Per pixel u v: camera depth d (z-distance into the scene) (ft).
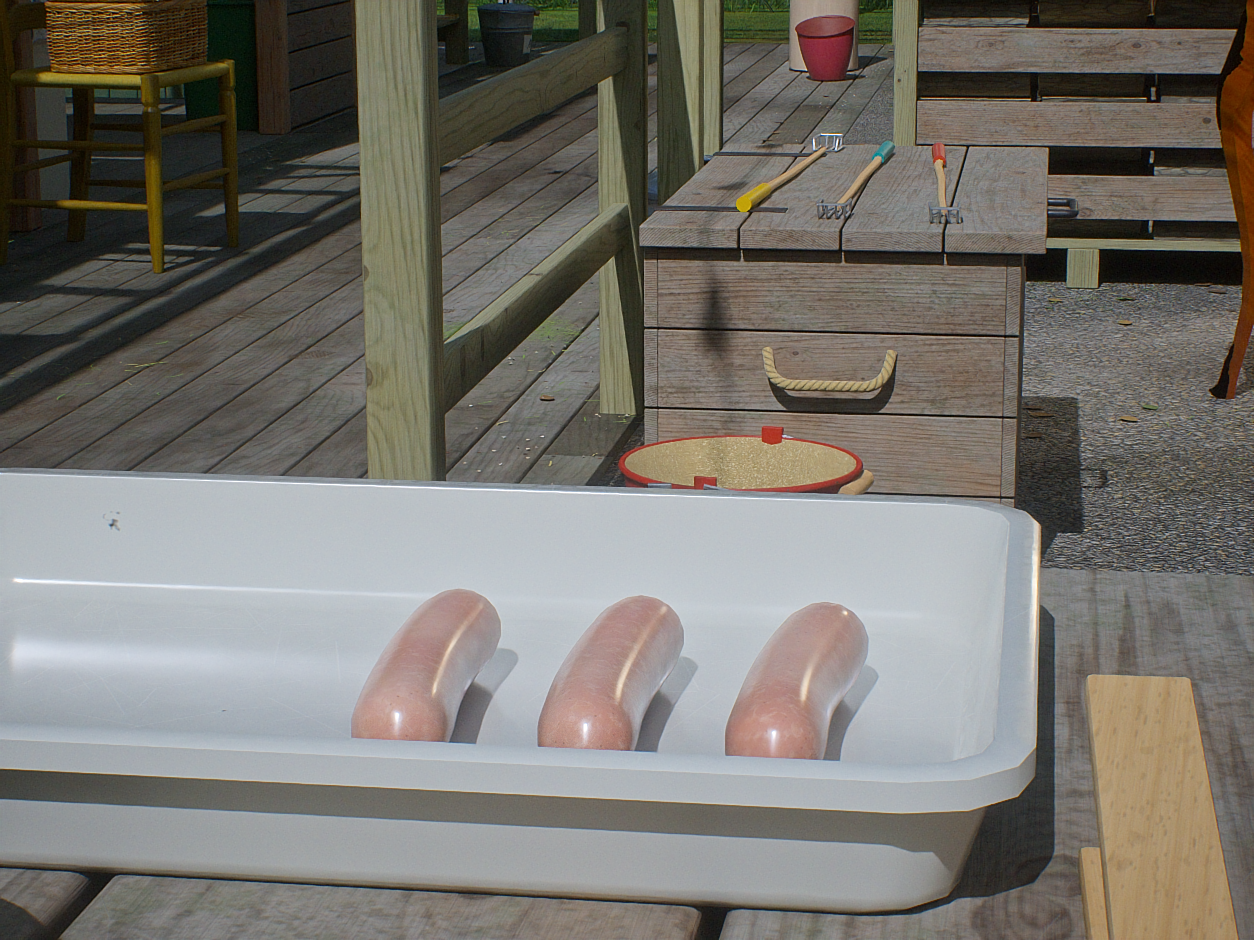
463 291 19.637
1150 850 1.759
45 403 15.757
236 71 30.442
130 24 20.215
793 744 2.150
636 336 15.290
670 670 2.446
